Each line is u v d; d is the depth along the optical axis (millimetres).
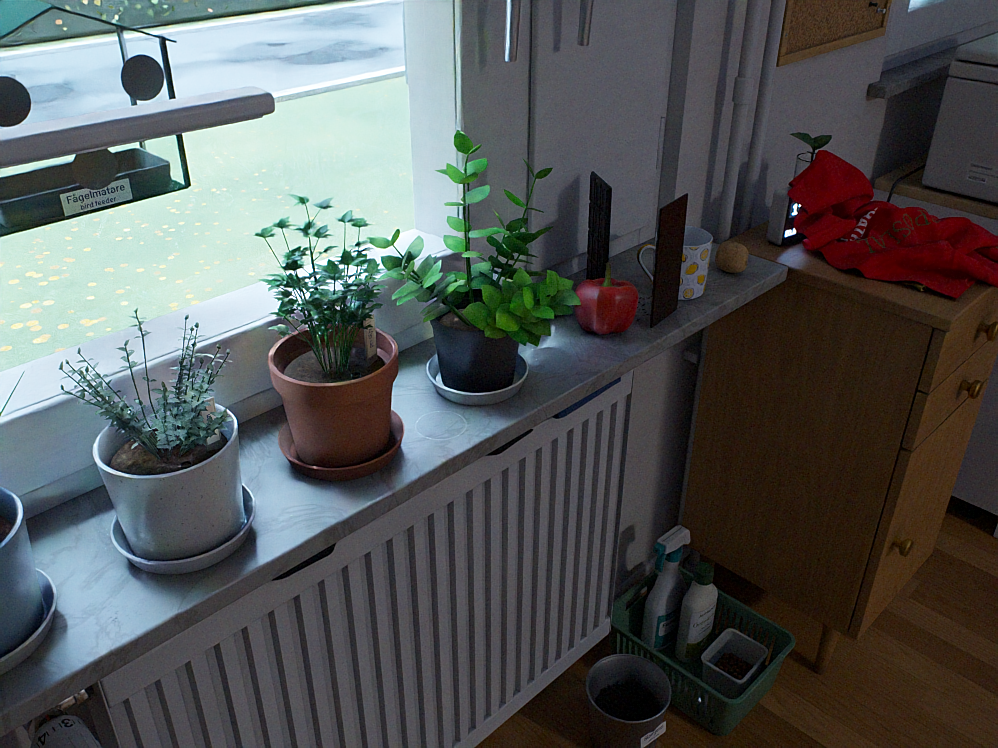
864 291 1352
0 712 693
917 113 2061
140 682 890
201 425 783
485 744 1603
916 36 1944
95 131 566
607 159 1323
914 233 1442
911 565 1712
